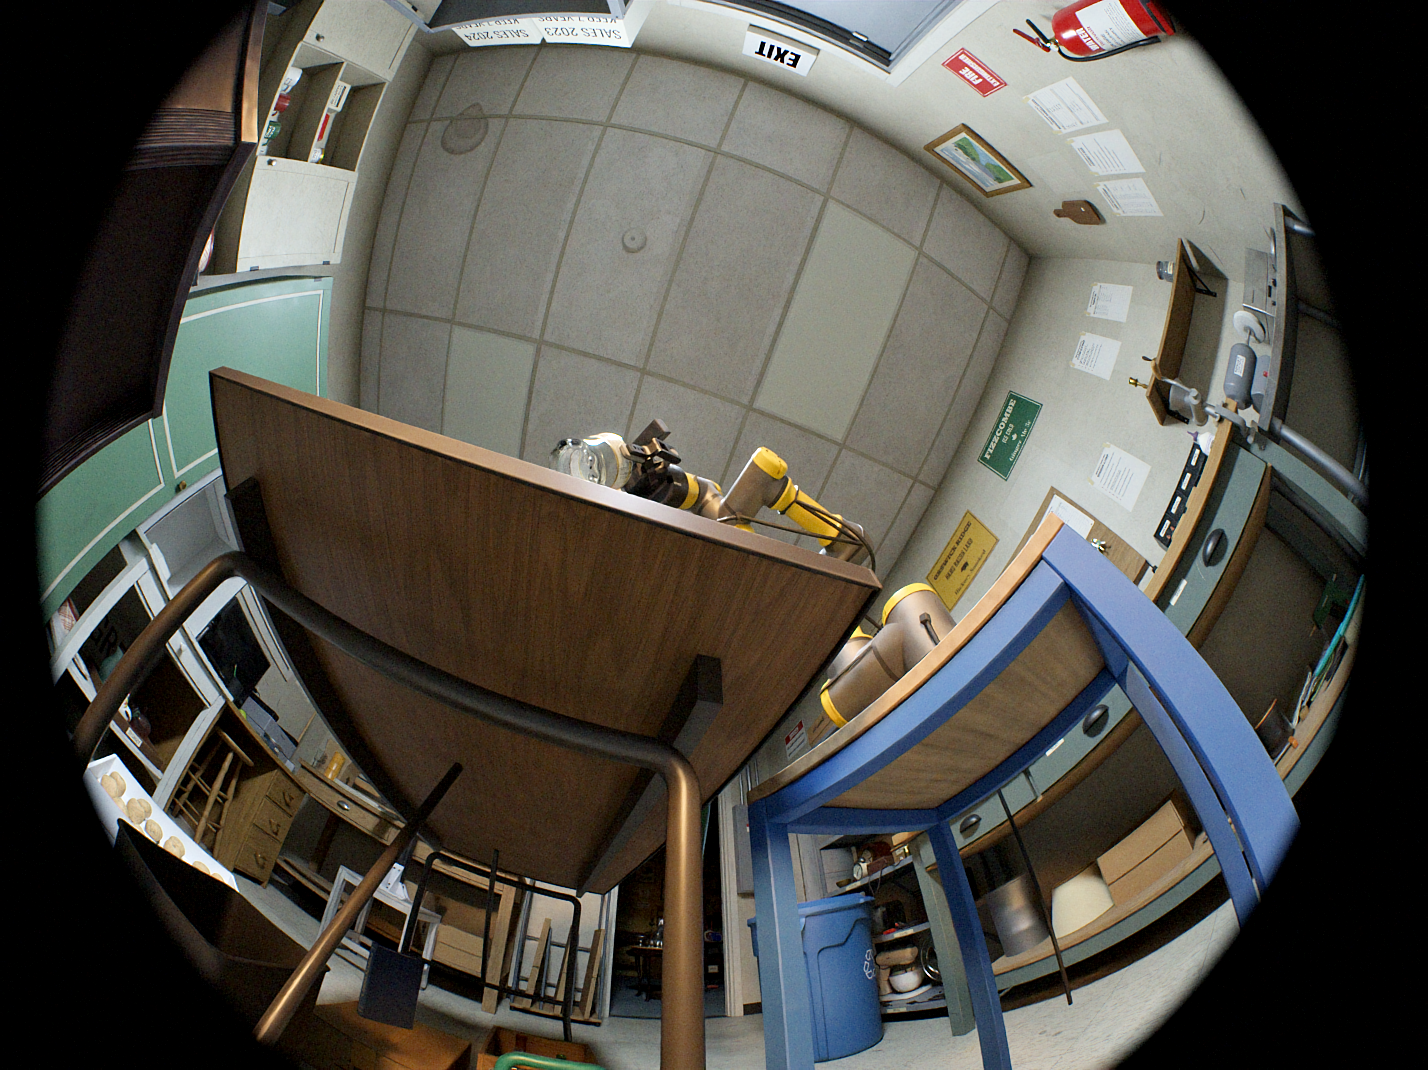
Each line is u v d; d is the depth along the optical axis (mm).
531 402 1976
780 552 241
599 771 379
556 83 1121
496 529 228
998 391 1808
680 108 1259
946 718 215
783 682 299
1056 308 1333
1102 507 1035
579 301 1738
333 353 1474
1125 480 921
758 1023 971
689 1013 91
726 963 1591
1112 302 939
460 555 238
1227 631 329
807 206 1518
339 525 226
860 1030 466
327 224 844
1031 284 1514
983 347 1807
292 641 268
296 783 936
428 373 1848
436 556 238
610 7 493
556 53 1011
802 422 2046
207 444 526
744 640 274
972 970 169
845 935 844
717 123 1306
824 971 727
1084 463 1162
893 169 1372
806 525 644
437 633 276
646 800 328
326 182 695
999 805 726
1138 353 827
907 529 2389
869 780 309
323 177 661
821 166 1405
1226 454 274
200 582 126
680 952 126
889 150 1318
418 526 227
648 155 1389
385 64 507
